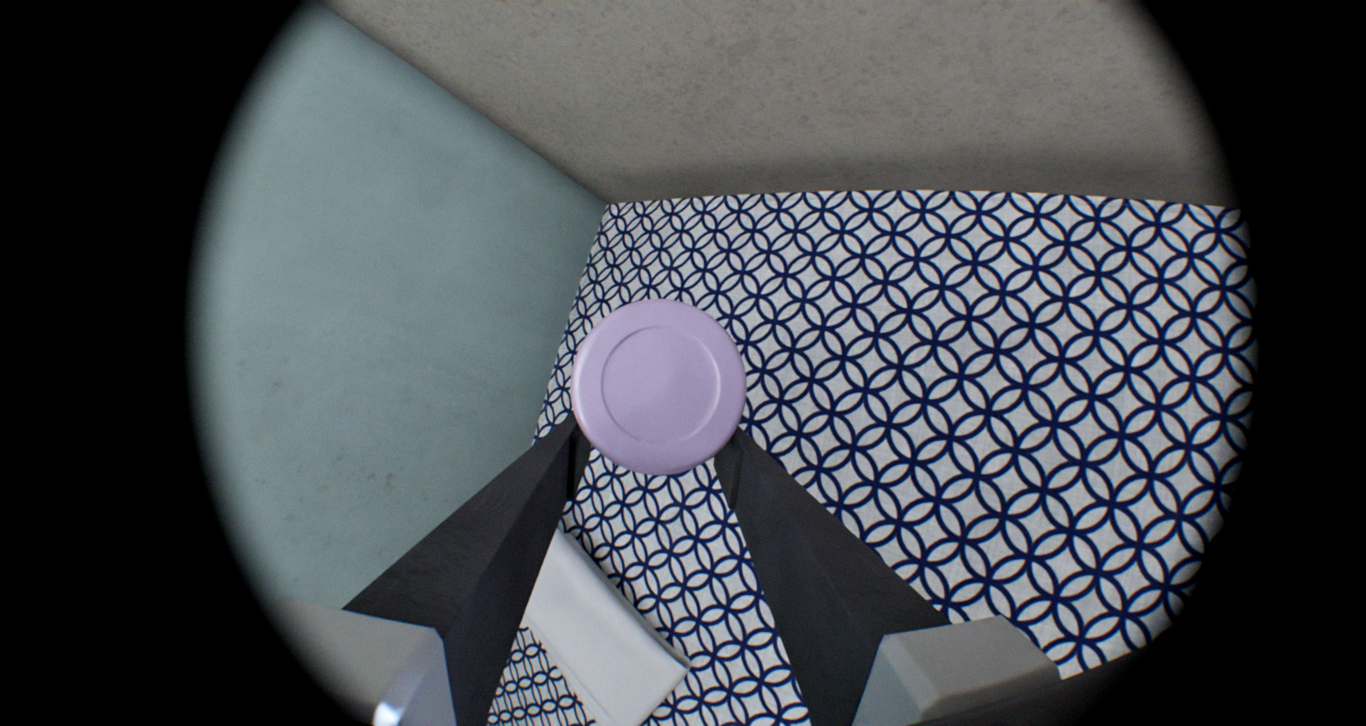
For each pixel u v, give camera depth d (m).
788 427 0.376
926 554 0.291
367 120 0.379
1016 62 0.247
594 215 0.687
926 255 0.356
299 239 0.344
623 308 0.117
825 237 0.411
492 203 0.531
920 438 0.319
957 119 0.322
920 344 0.339
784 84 0.344
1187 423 0.223
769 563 0.081
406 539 0.469
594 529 0.451
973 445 0.297
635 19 0.305
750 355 0.416
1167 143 0.249
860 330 0.368
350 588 0.404
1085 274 0.285
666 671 0.336
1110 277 0.274
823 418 0.363
